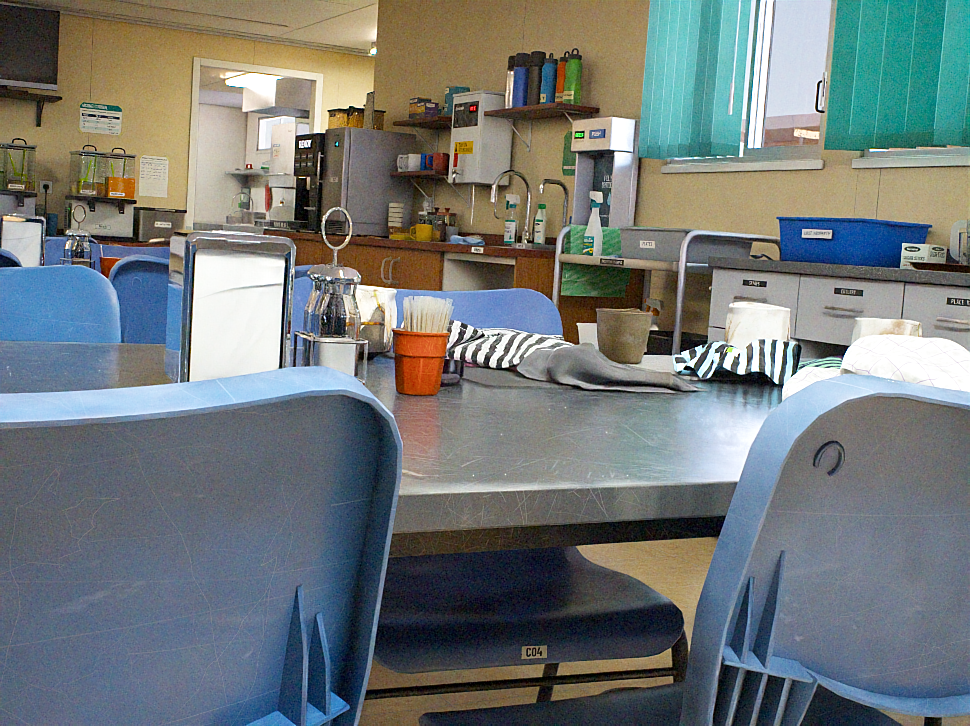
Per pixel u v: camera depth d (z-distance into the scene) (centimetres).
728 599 78.5
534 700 253.1
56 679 58.1
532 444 98.6
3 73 873.5
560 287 506.6
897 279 332.9
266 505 61.6
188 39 949.9
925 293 327.3
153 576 59.0
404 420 106.8
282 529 62.9
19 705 57.6
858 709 125.0
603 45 554.3
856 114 405.3
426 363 123.5
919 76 384.3
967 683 90.6
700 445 104.1
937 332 323.7
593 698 125.0
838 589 82.5
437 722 113.7
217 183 1554.3
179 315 112.6
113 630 58.8
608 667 276.3
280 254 113.9
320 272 119.2
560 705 122.2
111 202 899.5
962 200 383.2
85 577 57.1
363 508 66.5
